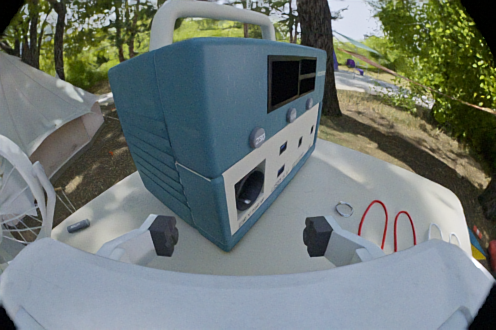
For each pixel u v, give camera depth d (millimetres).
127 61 115
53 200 117
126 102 146
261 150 161
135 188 272
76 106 1759
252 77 108
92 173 1533
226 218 144
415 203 210
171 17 110
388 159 1540
